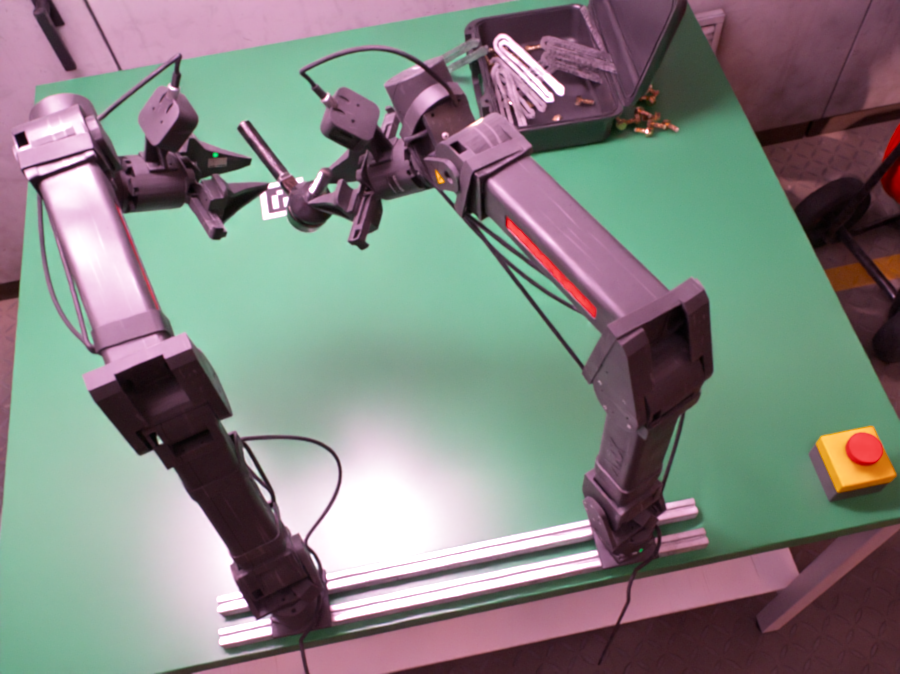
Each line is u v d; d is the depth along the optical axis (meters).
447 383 1.187
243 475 0.809
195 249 1.330
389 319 1.245
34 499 1.137
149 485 1.137
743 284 1.240
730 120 1.398
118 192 0.829
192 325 1.260
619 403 0.711
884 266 2.110
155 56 1.655
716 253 1.269
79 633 1.045
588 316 0.710
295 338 1.238
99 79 1.534
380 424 1.162
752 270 1.251
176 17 1.593
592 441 1.132
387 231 1.326
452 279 1.274
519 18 1.457
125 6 1.554
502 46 1.484
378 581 1.047
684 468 1.106
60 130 0.740
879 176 1.803
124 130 1.467
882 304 2.057
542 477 1.111
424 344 1.221
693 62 1.469
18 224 1.953
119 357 0.681
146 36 1.614
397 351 1.218
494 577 1.030
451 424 1.156
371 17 1.681
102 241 0.713
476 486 1.110
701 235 1.287
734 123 1.395
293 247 1.321
